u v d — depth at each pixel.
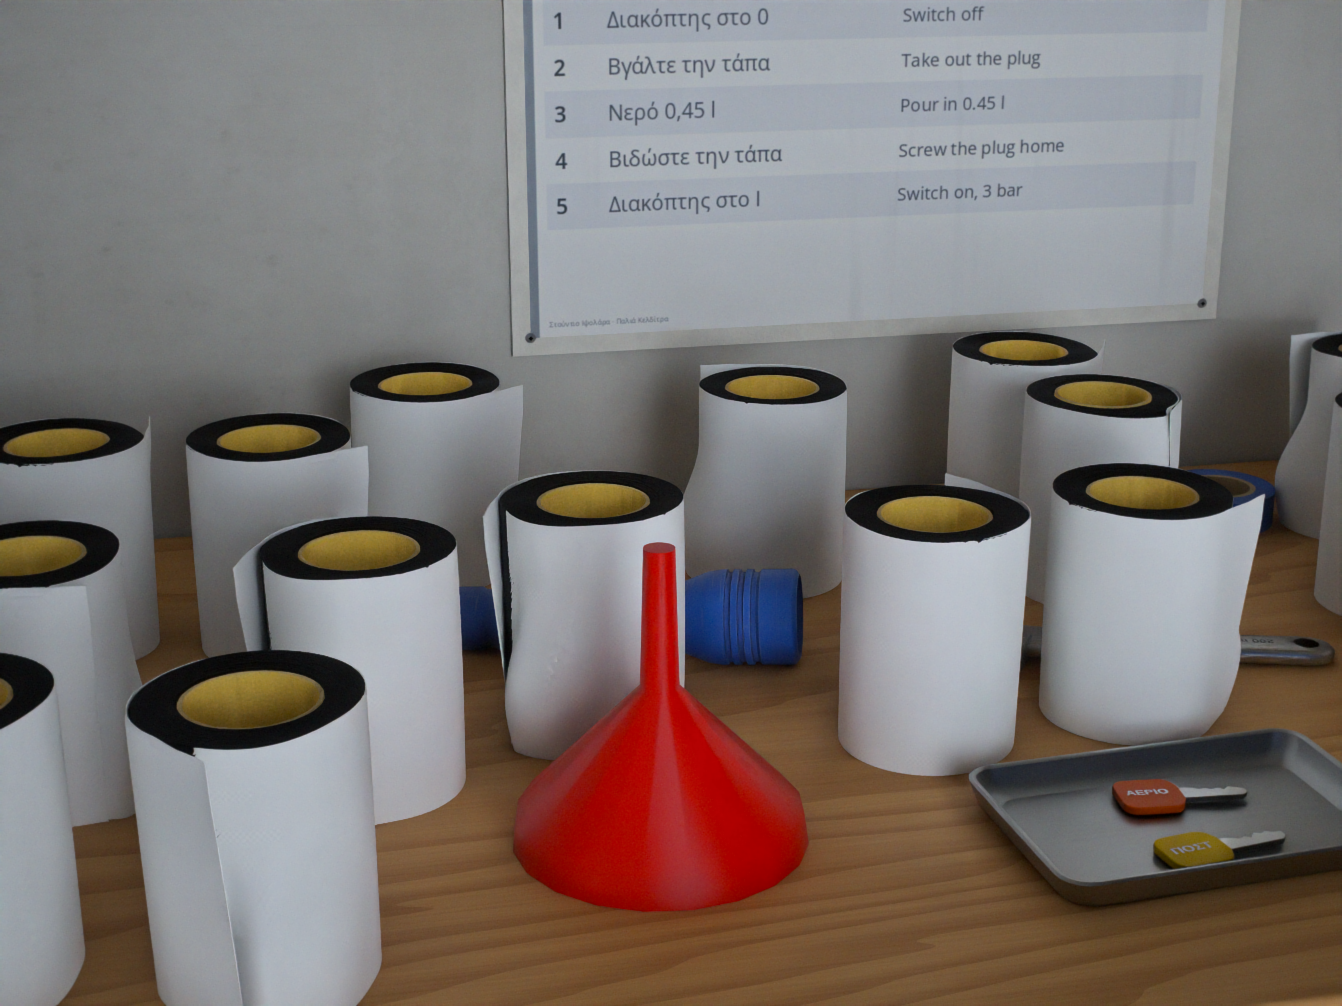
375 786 0.784
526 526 0.825
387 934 0.712
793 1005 0.669
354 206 1.078
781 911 0.727
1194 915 0.723
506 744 0.858
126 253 1.060
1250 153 1.179
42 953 0.653
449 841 0.777
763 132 1.109
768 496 0.998
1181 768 0.825
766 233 1.127
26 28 1.015
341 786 0.648
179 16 1.029
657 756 0.743
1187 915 0.723
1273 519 1.133
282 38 1.043
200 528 0.924
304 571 0.767
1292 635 0.972
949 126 1.131
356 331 1.099
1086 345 1.098
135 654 0.942
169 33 1.031
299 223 1.075
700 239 1.120
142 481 0.929
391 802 0.789
